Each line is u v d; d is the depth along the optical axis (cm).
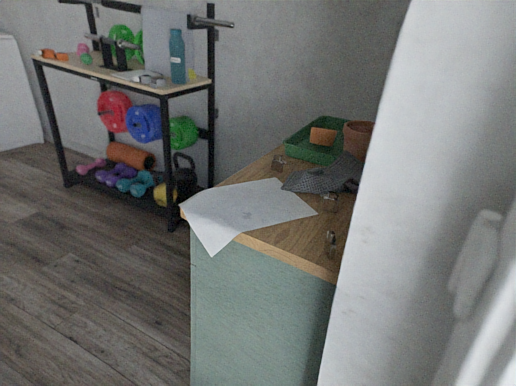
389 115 42.9
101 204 236.4
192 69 193.0
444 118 40.3
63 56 205.4
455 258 45.6
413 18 38.5
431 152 42.2
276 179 100.7
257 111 203.1
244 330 92.7
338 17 164.1
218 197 89.9
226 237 78.2
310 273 71.5
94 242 202.3
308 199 92.1
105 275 180.6
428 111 40.8
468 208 42.6
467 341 34.6
